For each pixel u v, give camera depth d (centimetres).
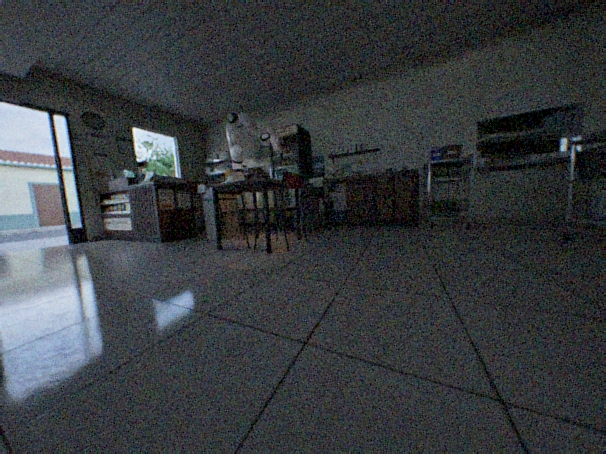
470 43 294.7
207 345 70.1
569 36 252.7
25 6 187.9
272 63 323.5
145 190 290.8
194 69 327.1
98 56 288.8
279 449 39.3
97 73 323.6
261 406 47.9
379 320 78.8
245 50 293.3
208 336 75.0
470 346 62.8
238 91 397.2
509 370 53.7
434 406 45.6
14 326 89.6
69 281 146.5
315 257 172.7
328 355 62.5
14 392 55.6
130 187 308.4
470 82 299.2
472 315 78.6
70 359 67.1
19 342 77.9
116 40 263.7
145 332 79.7
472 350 61.2
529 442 38.2
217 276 139.3
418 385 50.9
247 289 114.9
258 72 343.5
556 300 85.7
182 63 312.1
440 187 329.3
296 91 409.0
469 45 295.4
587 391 47.0
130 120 407.7
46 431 45.0
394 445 38.9
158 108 445.8
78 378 59.1
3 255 267.1
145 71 325.3
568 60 255.1
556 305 82.1
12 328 88.1
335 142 398.6
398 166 353.4
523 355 58.3
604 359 55.4
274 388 52.3
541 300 86.4
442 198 329.7
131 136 408.9
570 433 39.2
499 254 152.3
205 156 565.2
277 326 78.7
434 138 326.0
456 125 311.8
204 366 60.9
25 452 41.2
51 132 317.8
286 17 244.7
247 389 52.5
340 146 395.1
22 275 168.7
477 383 50.5
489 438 39.1
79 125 342.3
